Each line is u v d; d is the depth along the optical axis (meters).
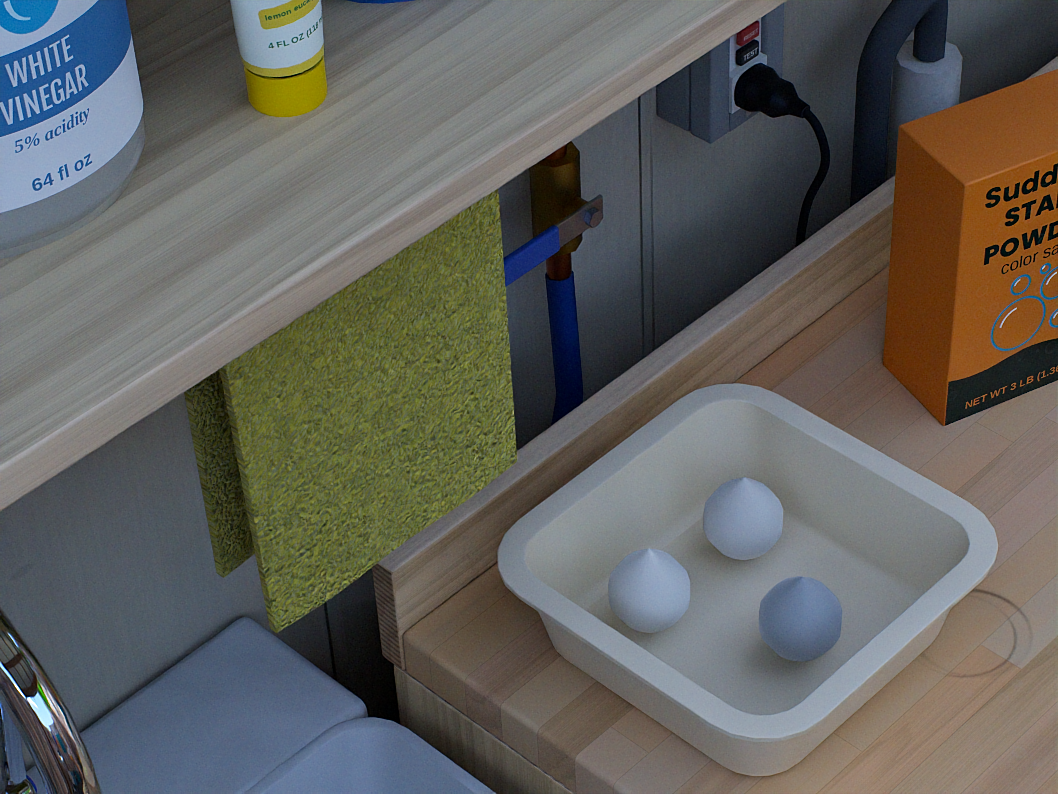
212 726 1.486
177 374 1.002
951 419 1.593
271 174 1.083
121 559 1.457
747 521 1.461
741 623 1.469
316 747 1.471
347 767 1.497
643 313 1.751
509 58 1.141
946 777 1.383
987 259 1.518
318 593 1.224
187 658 1.529
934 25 1.769
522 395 1.686
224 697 1.503
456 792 1.457
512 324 1.640
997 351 1.575
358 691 1.700
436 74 1.134
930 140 1.503
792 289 1.641
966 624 1.468
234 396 1.117
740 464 1.538
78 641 1.461
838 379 1.633
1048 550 1.510
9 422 0.970
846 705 1.391
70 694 1.478
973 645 1.455
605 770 1.397
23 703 1.080
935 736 1.405
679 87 1.620
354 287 1.145
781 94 1.602
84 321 1.013
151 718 1.493
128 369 0.990
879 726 1.412
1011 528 1.525
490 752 1.476
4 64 0.985
